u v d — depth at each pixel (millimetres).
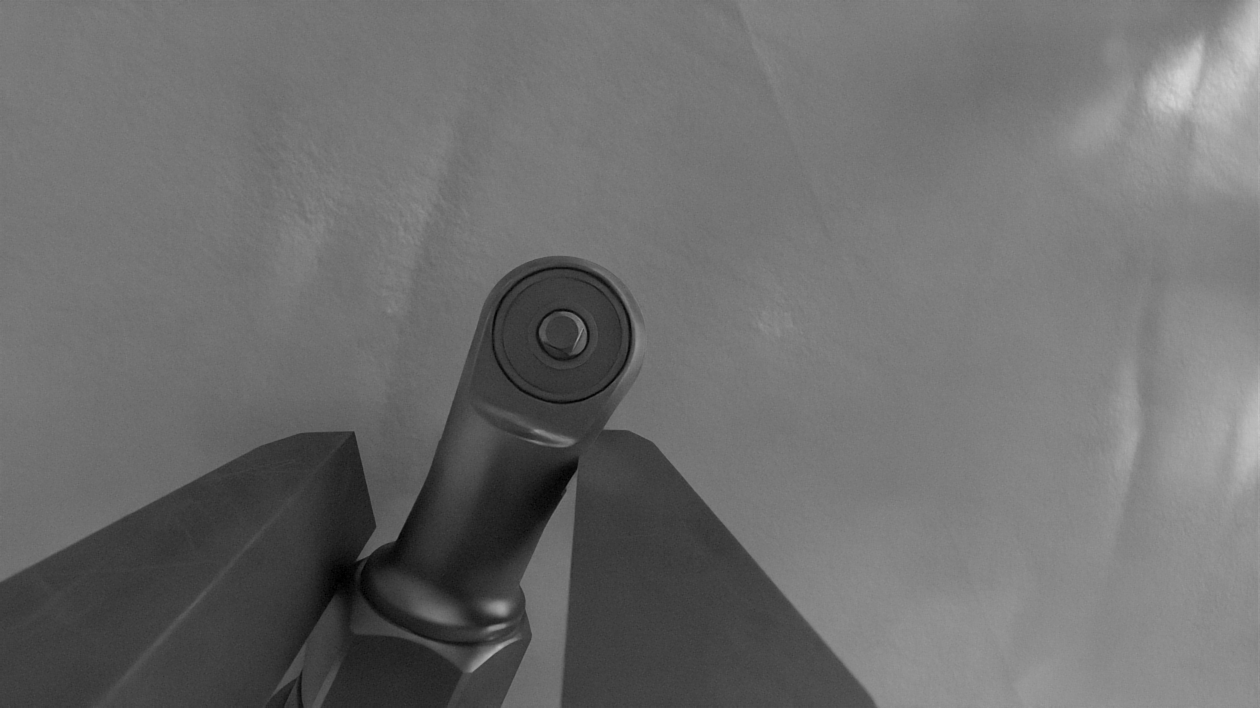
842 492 134
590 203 119
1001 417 144
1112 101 150
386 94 110
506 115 115
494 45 115
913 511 138
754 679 52
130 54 101
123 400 101
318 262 108
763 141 128
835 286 133
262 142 105
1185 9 156
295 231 107
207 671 60
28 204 97
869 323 135
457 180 113
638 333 92
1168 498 157
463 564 83
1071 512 149
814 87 131
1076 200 148
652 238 123
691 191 124
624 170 121
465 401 86
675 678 52
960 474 141
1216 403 161
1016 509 145
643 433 123
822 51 131
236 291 105
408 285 112
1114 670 154
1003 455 144
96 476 100
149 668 52
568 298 90
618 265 121
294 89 106
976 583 143
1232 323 161
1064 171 147
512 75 115
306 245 107
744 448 128
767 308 129
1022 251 145
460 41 113
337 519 89
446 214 113
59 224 99
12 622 55
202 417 104
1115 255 152
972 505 142
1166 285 156
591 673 52
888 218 136
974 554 143
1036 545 147
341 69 108
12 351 97
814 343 132
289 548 75
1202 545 160
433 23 112
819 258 132
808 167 131
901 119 136
